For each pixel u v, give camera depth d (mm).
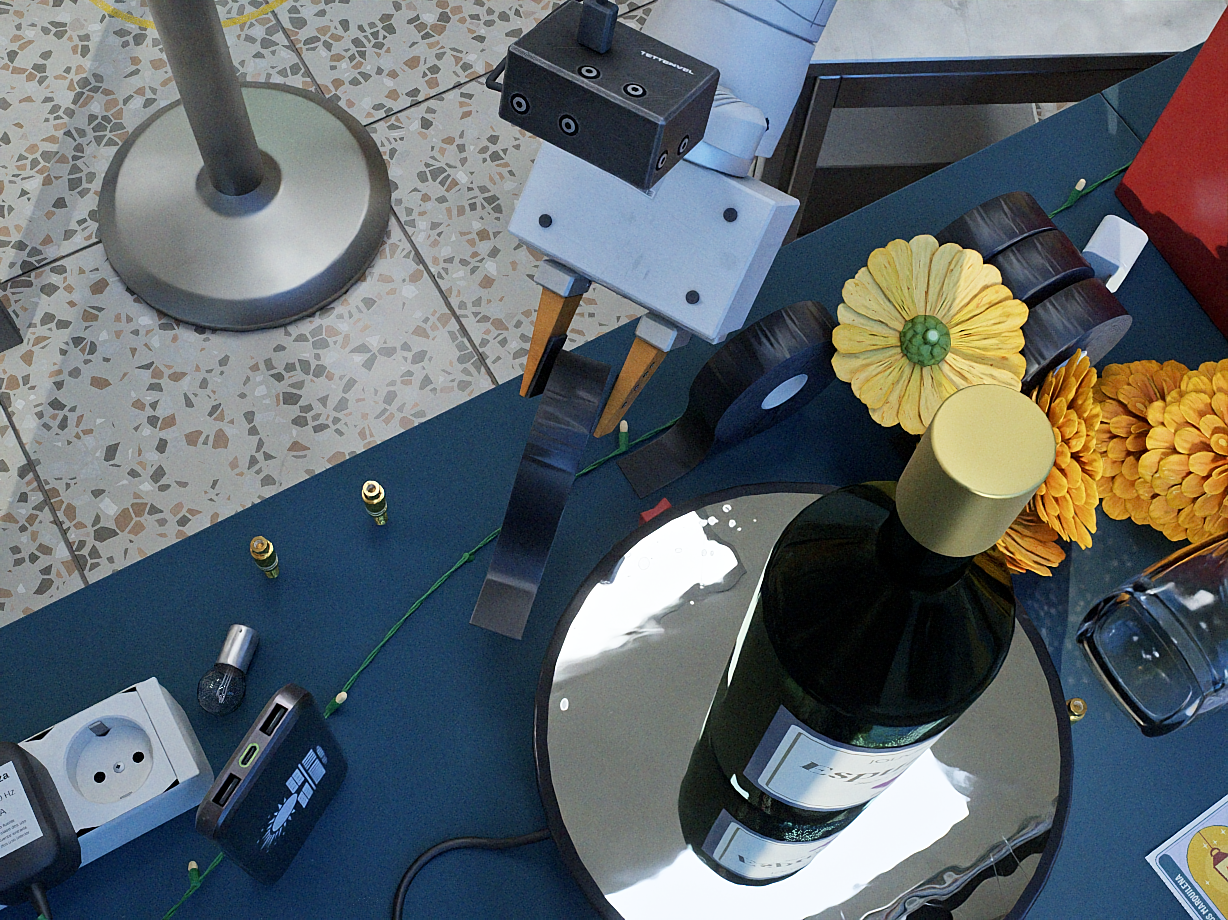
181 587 762
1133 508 788
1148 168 840
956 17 995
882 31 988
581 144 551
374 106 1514
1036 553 752
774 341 737
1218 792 740
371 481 743
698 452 792
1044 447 399
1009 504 398
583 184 671
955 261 751
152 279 1395
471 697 745
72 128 1489
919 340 742
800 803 633
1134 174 853
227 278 1393
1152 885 721
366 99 1517
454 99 1521
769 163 1078
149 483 1341
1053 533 780
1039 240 767
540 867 713
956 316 756
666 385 818
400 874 709
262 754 590
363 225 1427
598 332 1420
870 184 1230
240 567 767
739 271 653
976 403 403
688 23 629
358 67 1532
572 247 678
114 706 694
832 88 1003
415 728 737
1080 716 714
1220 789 741
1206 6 1007
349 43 1544
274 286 1393
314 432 1367
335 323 1413
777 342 736
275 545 773
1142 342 840
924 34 988
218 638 752
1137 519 793
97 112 1498
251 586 763
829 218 1274
